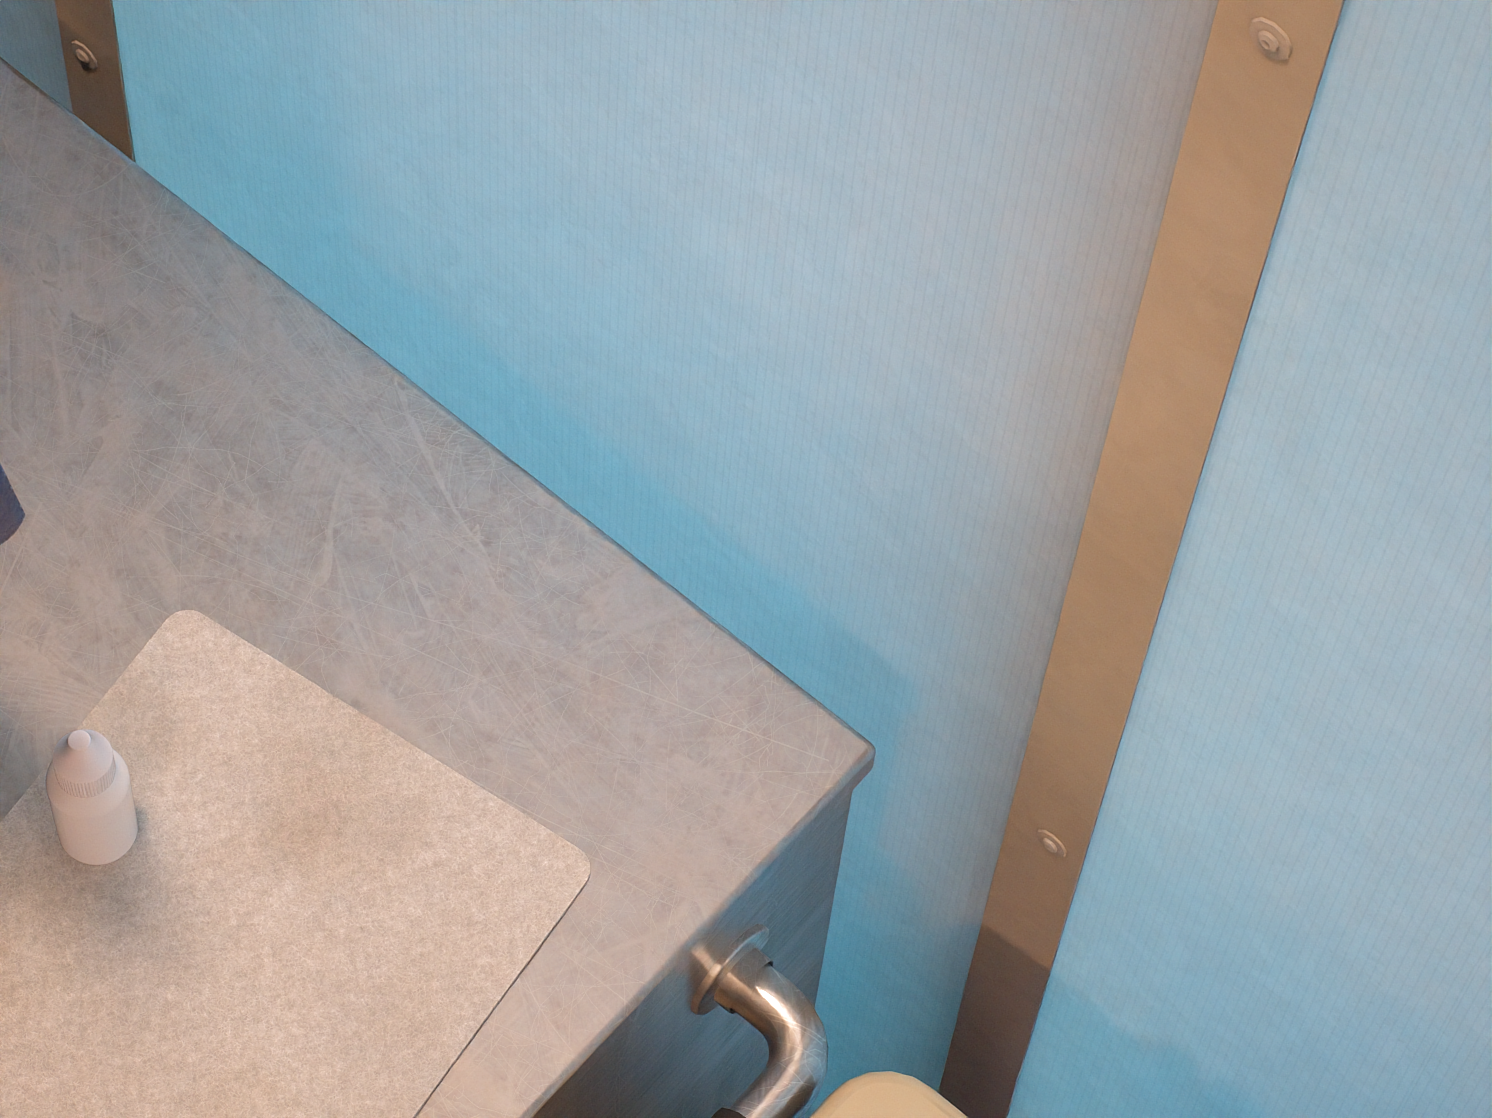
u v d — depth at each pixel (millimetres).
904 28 1491
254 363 1844
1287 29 1327
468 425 1838
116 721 1760
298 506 1813
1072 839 1874
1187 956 1884
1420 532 1491
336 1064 1696
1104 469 1612
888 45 1507
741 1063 1983
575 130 1727
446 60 1764
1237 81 1366
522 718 1773
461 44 1743
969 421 1667
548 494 1822
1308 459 1508
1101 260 1509
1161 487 1591
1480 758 1576
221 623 1786
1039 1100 2132
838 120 1570
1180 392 1532
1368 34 1304
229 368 1843
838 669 1927
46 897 1723
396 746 1761
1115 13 1392
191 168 2038
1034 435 1637
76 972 1708
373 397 1839
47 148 1889
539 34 1689
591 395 1903
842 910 2136
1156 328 1512
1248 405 1510
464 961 1719
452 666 1782
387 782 1753
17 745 1756
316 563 1801
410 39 1773
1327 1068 1866
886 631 1861
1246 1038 1903
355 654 1783
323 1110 1687
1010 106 1479
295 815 1745
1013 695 1816
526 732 1770
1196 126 1402
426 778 1755
